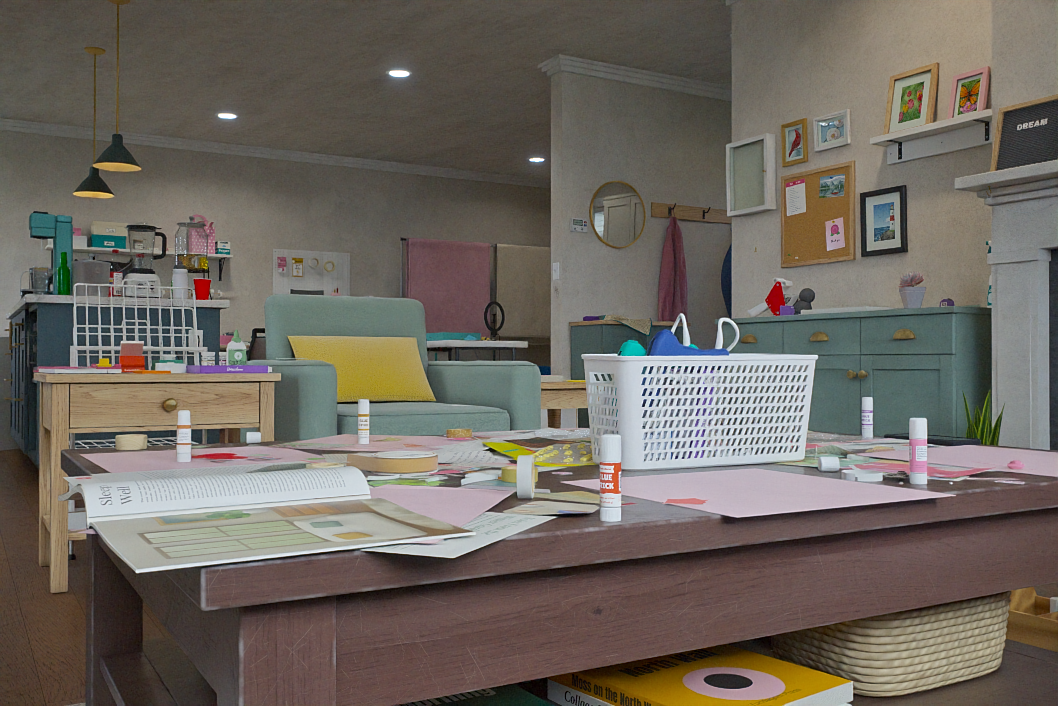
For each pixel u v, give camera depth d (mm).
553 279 6549
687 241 7003
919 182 4247
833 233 4644
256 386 2764
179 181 8861
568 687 1284
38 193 8286
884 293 4404
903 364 3767
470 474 1189
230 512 855
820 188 4716
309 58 6492
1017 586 1204
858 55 4539
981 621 1397
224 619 764
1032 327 3341
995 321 3460
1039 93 3400
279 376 2778
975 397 3643
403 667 797
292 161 9383
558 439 1603
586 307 6565
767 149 4954
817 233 4731
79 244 8243
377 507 893
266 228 9253
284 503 918
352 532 780
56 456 2503
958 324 3597
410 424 2983
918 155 4223
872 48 4470
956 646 1370
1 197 8148
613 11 5616
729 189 5197
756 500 1001
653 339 1310
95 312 4843
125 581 1529
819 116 4742
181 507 868
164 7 5563
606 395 1302
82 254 8454
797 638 1404
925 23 4226
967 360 3621
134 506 850
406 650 799
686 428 1300
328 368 2875
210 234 8823
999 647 1431
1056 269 3332
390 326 3715
